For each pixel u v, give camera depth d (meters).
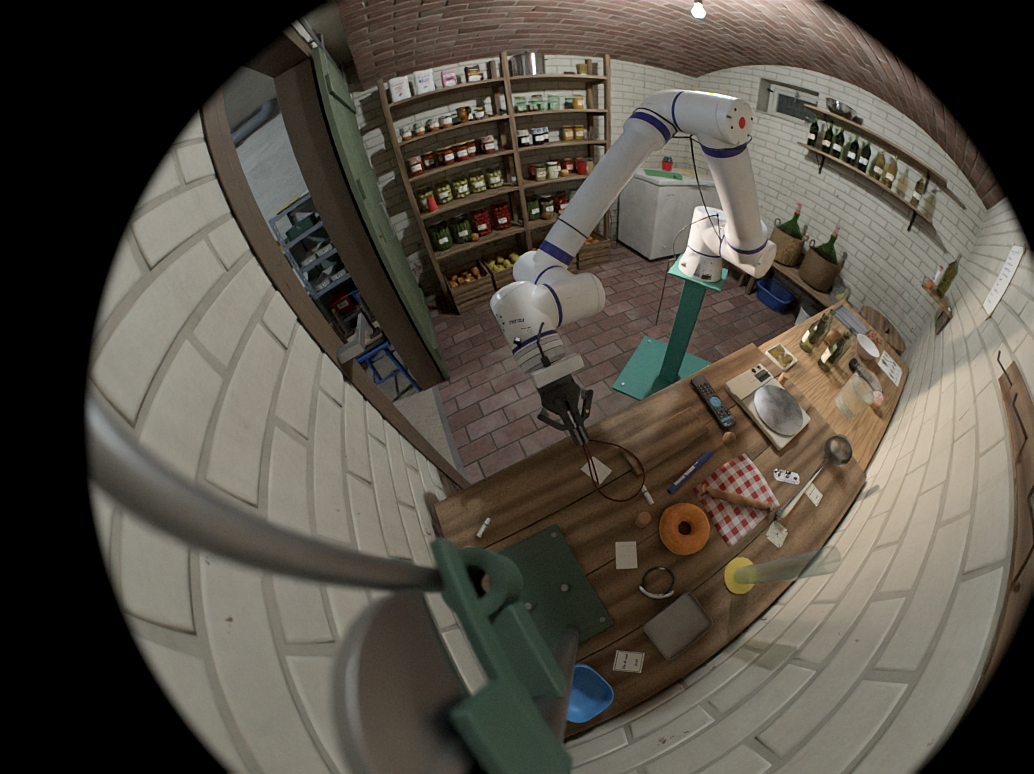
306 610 0.150
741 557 0.477
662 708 0.316
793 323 2.035
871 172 0.731
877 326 1.002
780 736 0.121
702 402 0.672
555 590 0.463
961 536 0.102
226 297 0.141
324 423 0.327
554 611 0.443
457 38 0.505
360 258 0.943
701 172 2.137
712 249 0.915
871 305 1.378
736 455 0.595
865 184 0.848
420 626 0.083
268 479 0.180
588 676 0.385
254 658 0.067
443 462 0.911
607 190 0.507
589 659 0.407
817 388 0.745
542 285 0.534
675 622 0.430
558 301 0.530
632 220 2.317
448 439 1.569
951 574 0.088
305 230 1.012
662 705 0.329
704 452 0.604
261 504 0.158
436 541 0.122
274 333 0.240
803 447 0.591
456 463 1.490
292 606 0.137
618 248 2.662
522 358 0.526
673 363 1.565
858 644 0.157
